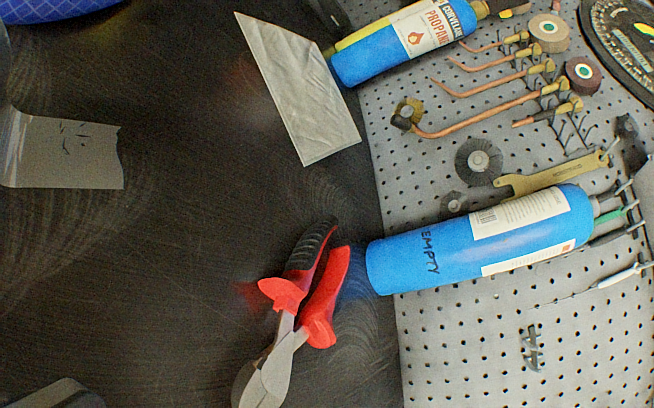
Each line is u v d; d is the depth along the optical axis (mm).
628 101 189
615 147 204
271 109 230
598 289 187
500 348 242
